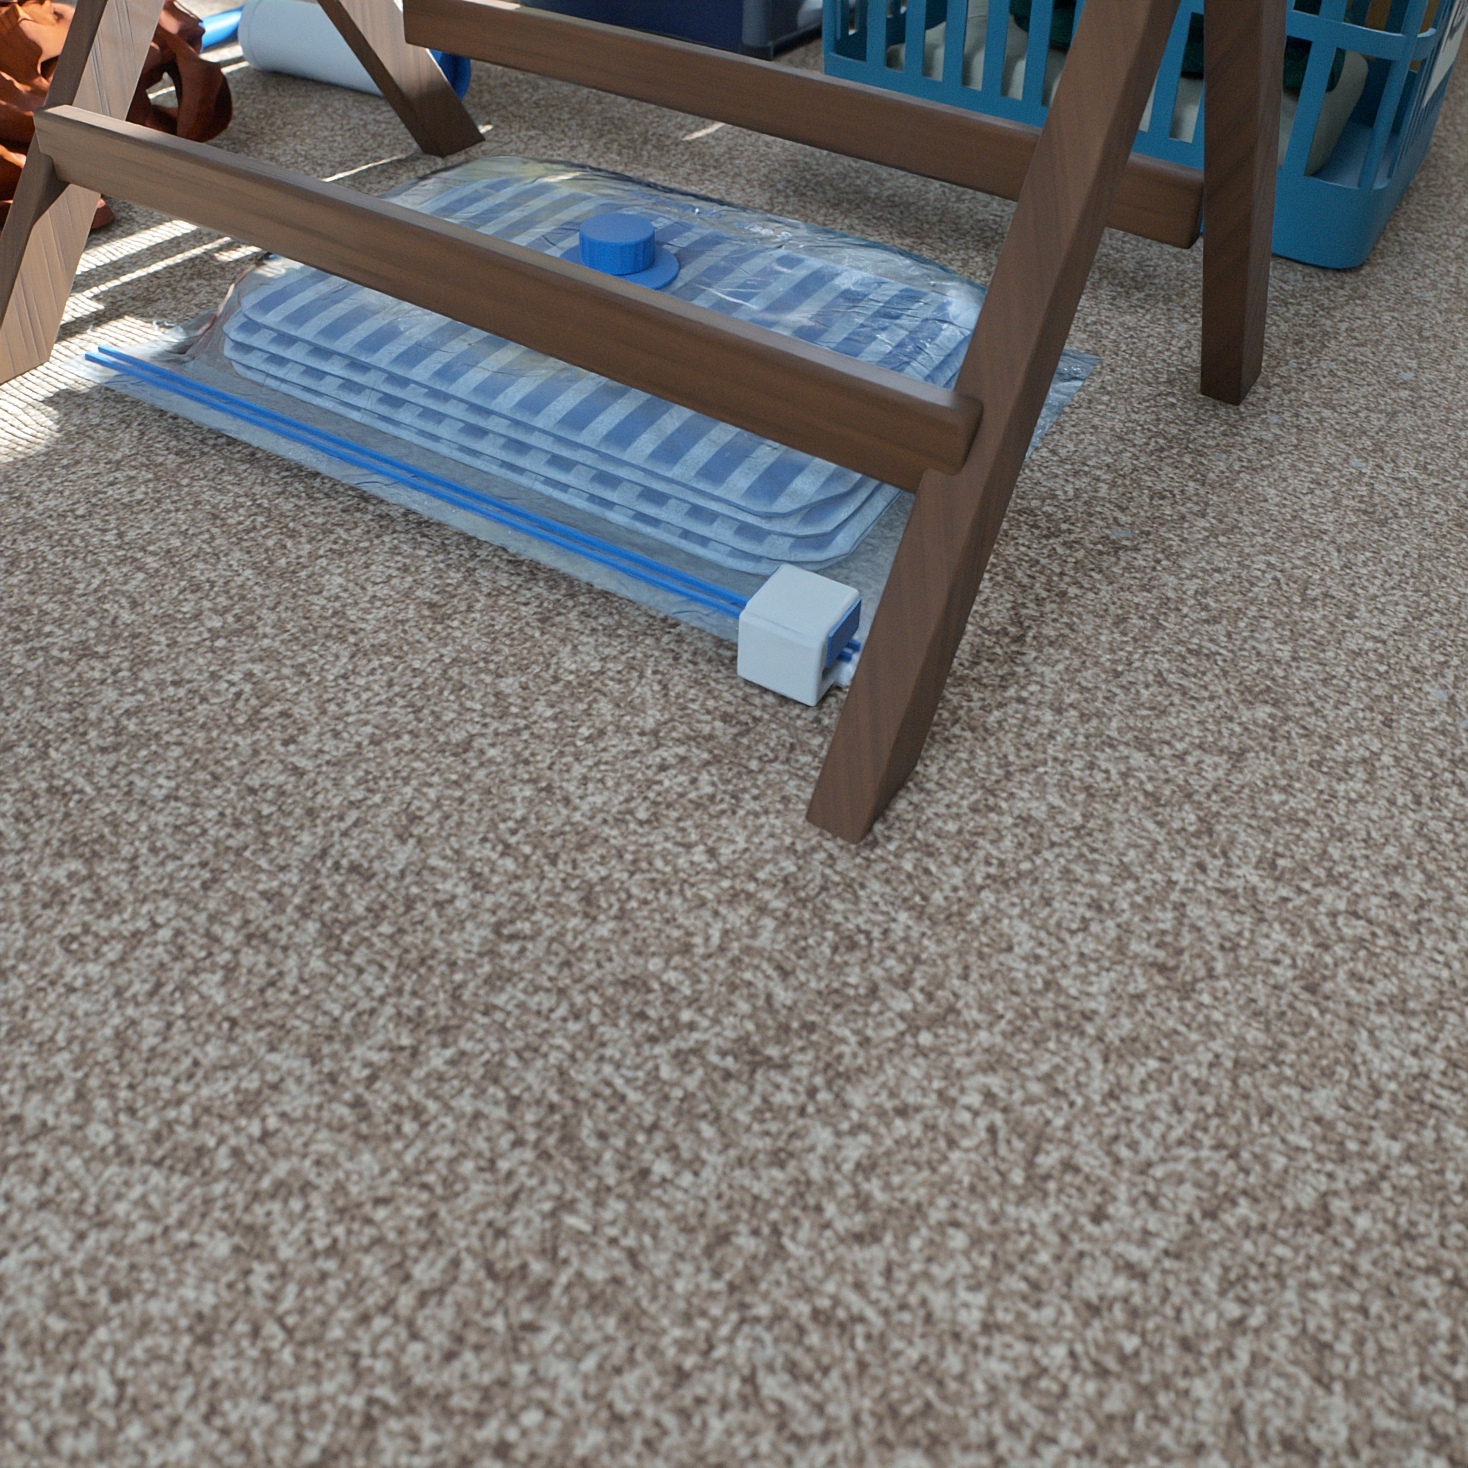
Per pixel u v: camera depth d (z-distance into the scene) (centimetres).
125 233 78.5
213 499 57.2
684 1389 30.5
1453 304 78.7
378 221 52.3
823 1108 36.2
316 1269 32.3
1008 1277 32.8
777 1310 32.0
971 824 44.4
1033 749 47.3
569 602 52.8
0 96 75.8
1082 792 45.8
